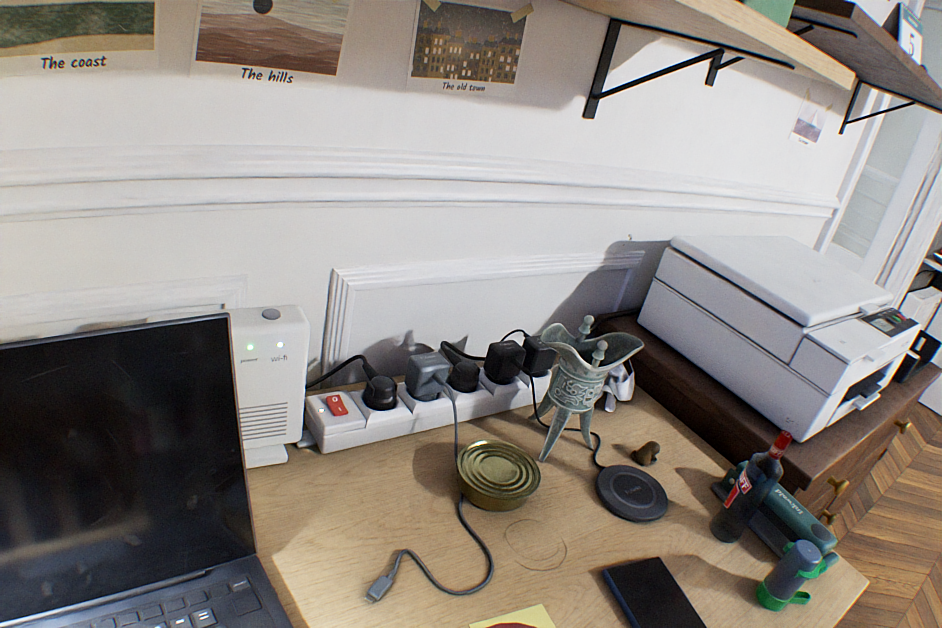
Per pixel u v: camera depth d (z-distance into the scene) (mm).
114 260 518
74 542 364
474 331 850
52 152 429
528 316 899
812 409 704
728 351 807
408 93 599
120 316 545
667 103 823
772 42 432
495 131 687
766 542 622
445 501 596
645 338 913
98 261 509
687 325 862
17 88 390
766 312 749
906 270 2216
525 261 827
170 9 429
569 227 850
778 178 1124
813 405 702
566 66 690
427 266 736
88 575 374
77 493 361
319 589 470
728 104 904
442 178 657
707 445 783
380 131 607
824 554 576
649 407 839
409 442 665
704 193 958
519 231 799
